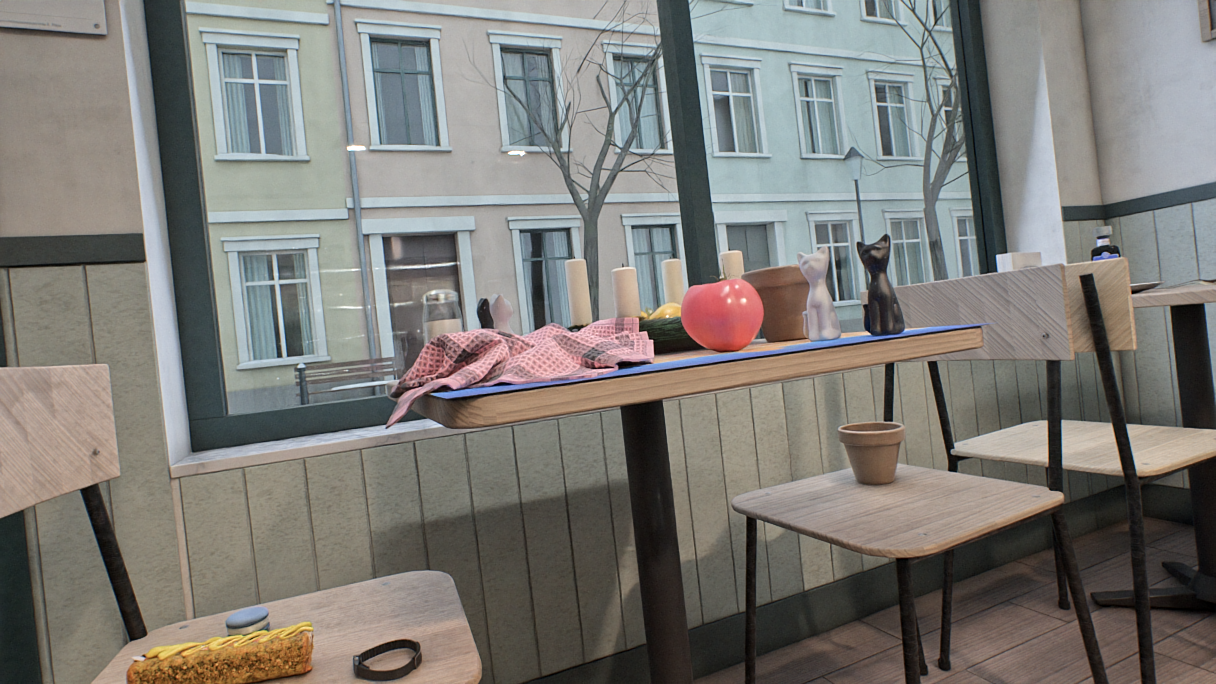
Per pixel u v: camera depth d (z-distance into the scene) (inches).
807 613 60.79
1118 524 80.21
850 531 36.10
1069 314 38.36
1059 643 54.88
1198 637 53.54
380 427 51.69
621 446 54.03
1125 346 40.43
